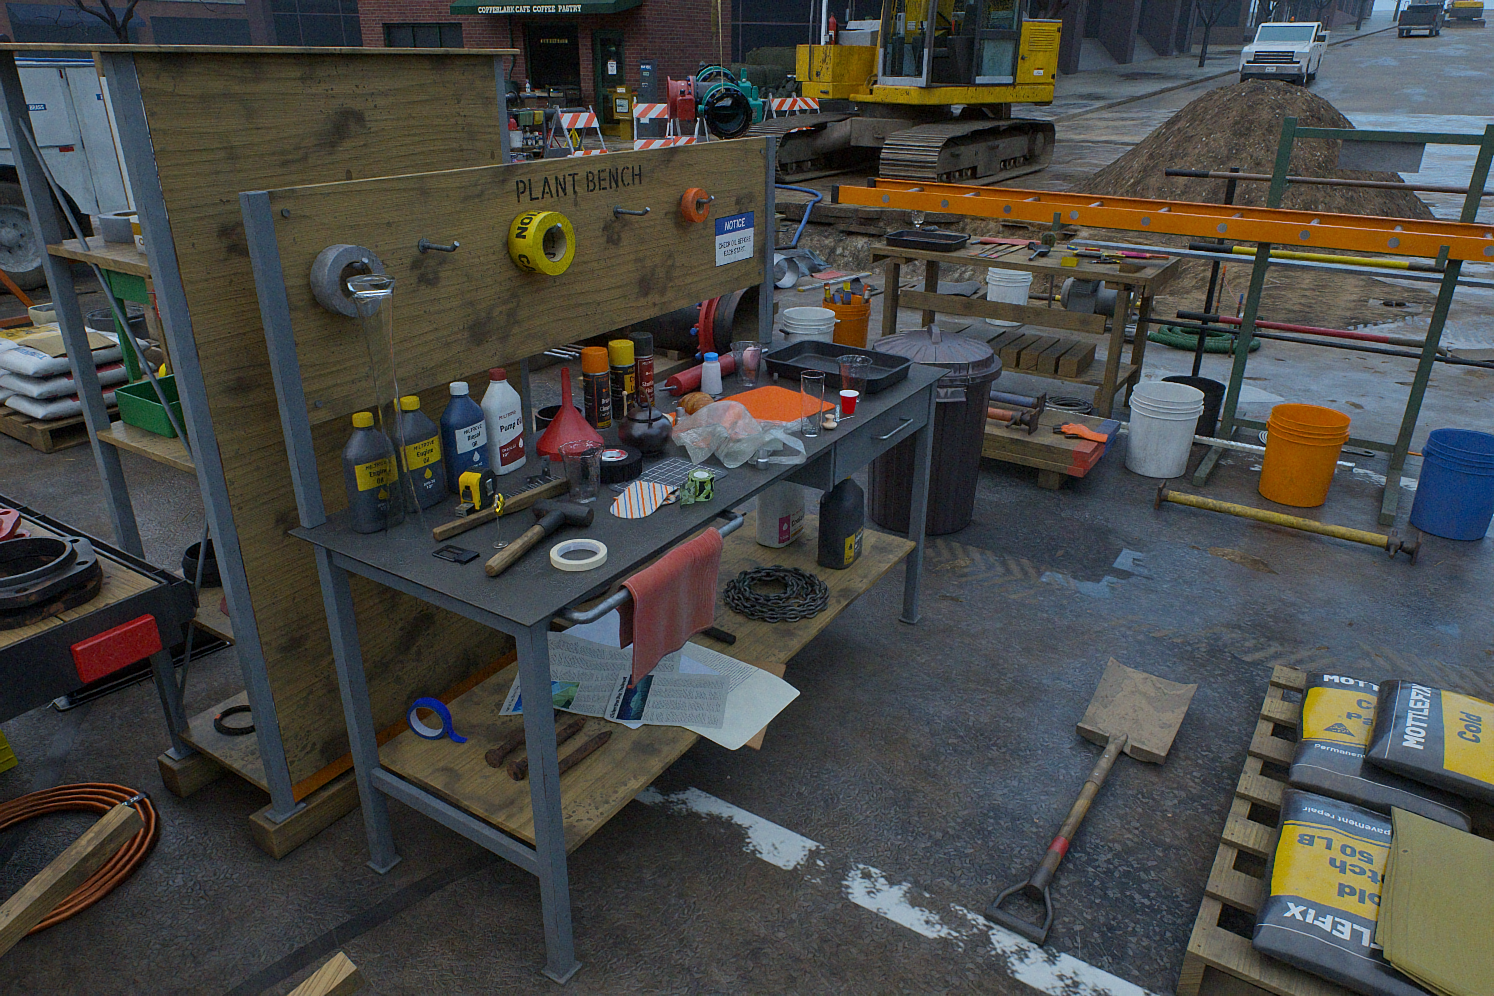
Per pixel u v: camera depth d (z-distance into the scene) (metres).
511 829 2.052
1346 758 2.412
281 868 2.343
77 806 2.505
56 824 2.469
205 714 2.614
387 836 2.322
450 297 2.186
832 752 2.749
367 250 1.910
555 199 2.384
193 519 4.067
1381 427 5.218
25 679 1.867
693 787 2.613
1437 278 4.319
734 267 3.082
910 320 7.222
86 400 2.190
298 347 1.908
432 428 2.069
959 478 3.909
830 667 3.130
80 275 8.353
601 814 2.084
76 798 2.526
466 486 2.103
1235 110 11.016
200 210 1.885
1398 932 1.903
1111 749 2.655
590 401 2.516
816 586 2.896
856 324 6.075
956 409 3.764
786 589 2.966
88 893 2.244
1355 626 3.386
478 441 2.169
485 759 2.219
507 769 2.179
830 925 2.204
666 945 2.151
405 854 2.387
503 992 2.040
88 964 2.094
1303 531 4.063
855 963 2.113
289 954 2.120
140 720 2.852
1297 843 2.156
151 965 2.093
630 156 2.572
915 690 3.021
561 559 1.867
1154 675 3.107
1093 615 3.436
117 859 2.337
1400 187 4.475
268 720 2.270
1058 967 2.108
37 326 5.208
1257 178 4.759
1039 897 2.264
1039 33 14.457
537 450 2.387
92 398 2.198
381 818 2.293
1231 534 4.031
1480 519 3.958
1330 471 4.227
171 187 1.833
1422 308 7.715
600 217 2.529
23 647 1.851
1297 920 1.958
